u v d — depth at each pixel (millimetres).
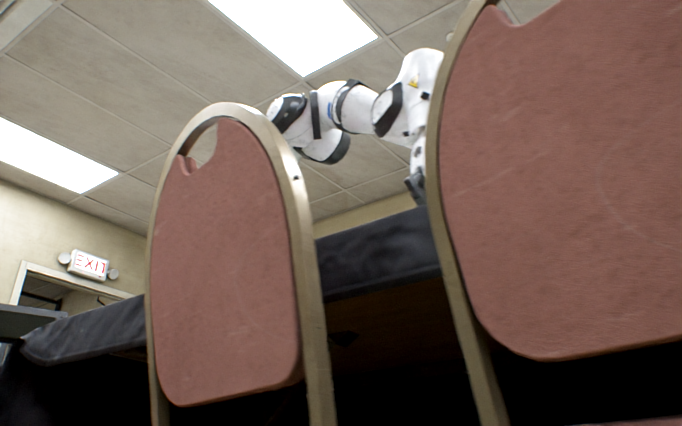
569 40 556
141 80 3521
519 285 571
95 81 3536
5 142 4151
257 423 1694
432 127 680
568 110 549
